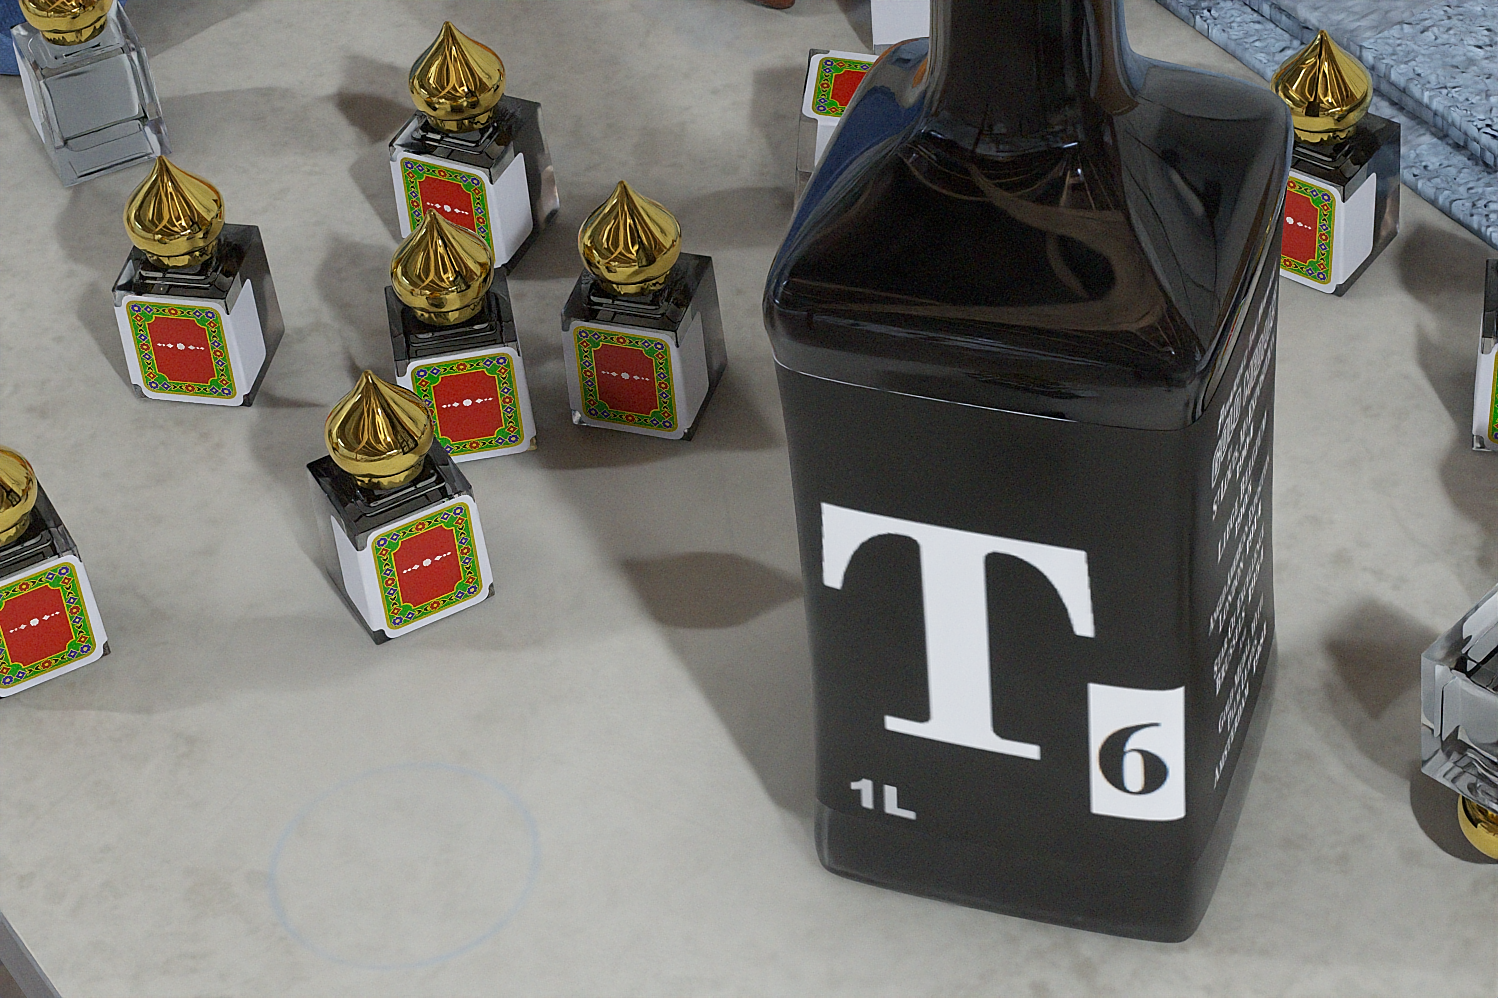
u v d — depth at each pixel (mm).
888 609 713
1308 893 764
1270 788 786
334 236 952
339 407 816
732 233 939
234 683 836
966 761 735
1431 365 880
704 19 1008
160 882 794
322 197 964
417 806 804
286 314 930
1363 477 854
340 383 909
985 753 731
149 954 779
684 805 797
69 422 907
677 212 947
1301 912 761
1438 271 905
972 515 687
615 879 783
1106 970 754
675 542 857
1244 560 731
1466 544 835
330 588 856
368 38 1015
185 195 876
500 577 854
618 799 800
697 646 832
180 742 824
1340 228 885
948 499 686
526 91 991
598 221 855
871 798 753
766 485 869
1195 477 669
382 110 990
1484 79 922
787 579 845
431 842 796
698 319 873
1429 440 861
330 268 942
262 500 880
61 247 958
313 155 978
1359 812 779
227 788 812
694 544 856
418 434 814
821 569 713
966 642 711
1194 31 985
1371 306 897
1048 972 755
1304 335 892
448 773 810
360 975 770
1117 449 663
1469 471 852
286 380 912
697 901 777
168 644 847
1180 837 734
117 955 780
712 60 994
